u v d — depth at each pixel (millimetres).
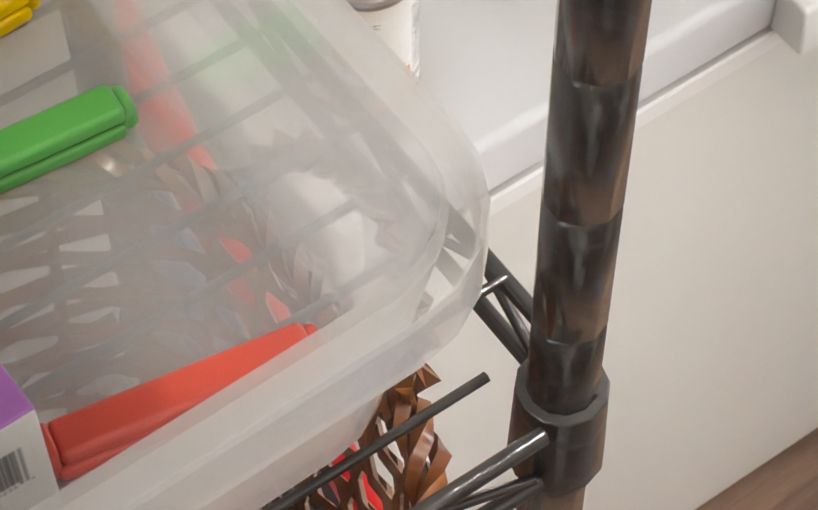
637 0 425
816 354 2000
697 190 1587
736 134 1558
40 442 505
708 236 1658
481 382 565
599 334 533
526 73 1377
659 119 1468
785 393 2025
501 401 1645
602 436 575
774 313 1860
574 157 467
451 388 1574
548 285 513
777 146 1616
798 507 2142
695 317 1759
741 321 1827
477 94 1368
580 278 505
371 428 750
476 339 1541
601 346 540
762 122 1570
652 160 1506
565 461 572
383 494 754
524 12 1404
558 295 513
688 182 1567
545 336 531
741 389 1946
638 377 1777
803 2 1421
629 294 1646
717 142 1549
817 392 2079
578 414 559
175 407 542
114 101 594
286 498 547
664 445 1929
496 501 574
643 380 1788
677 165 1536
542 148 1393
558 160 472
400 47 1307
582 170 470
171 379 546
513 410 571
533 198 1439
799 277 1835
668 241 1620
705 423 1952
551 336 529
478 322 1523
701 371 1854
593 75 443
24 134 587
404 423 558
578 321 521
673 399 1861
